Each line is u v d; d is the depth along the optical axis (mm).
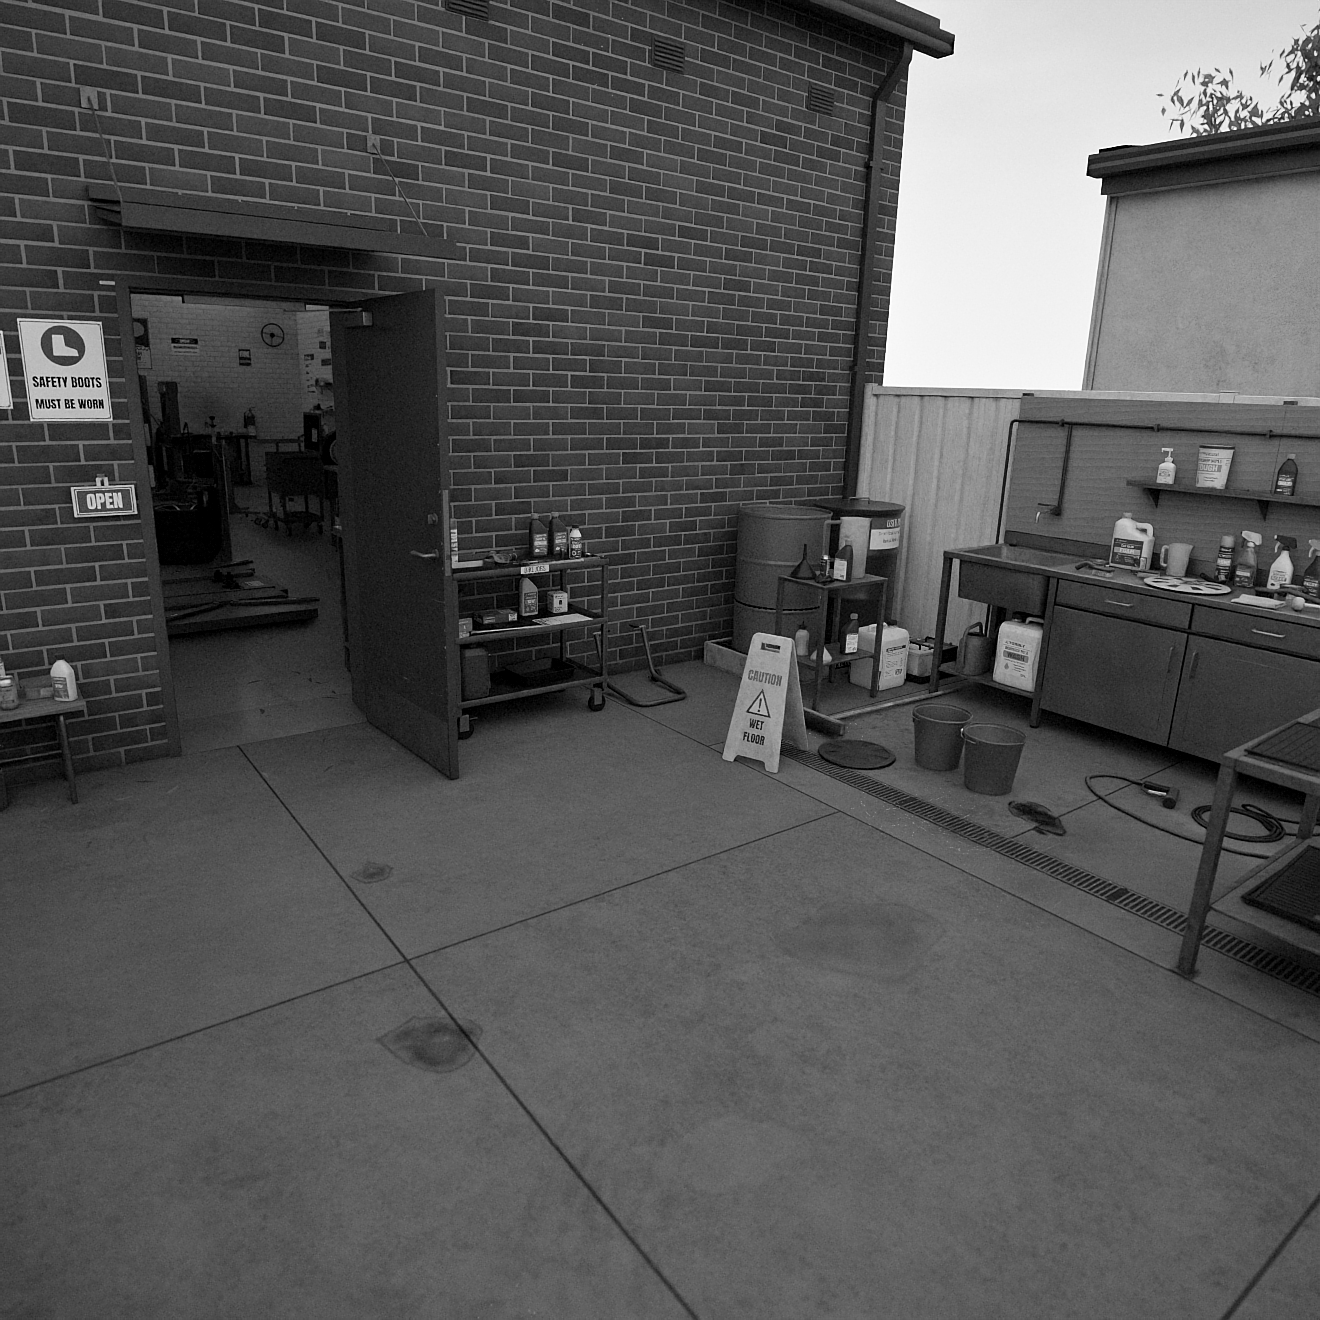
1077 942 3044
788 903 3244
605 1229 1946
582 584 5502
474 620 4976
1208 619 4241
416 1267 1844
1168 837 3806
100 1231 1890
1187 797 4204
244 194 3968
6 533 3743
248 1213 1951
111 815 3739
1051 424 5341
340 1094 2300
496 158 4589
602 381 5254
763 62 5387
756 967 2874
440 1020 2588
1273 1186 2079
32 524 3790
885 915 3183
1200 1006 2723
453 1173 2076
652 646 5929
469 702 4625
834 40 5658
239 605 6913
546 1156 2133
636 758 4495
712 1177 2087
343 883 3288
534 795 4053
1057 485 5366
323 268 4234
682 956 2921
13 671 3874
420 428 3882
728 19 5181
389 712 4610
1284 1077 2430
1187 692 4362
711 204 5407
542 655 5449
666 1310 1772
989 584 5210
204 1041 2468
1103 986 2813
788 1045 2528
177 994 2655
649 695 5433
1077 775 4427
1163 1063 2481
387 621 4458
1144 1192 2063
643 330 5338
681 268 5388
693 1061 2457
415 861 3458
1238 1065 2475
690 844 3652
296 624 6810
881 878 3429
